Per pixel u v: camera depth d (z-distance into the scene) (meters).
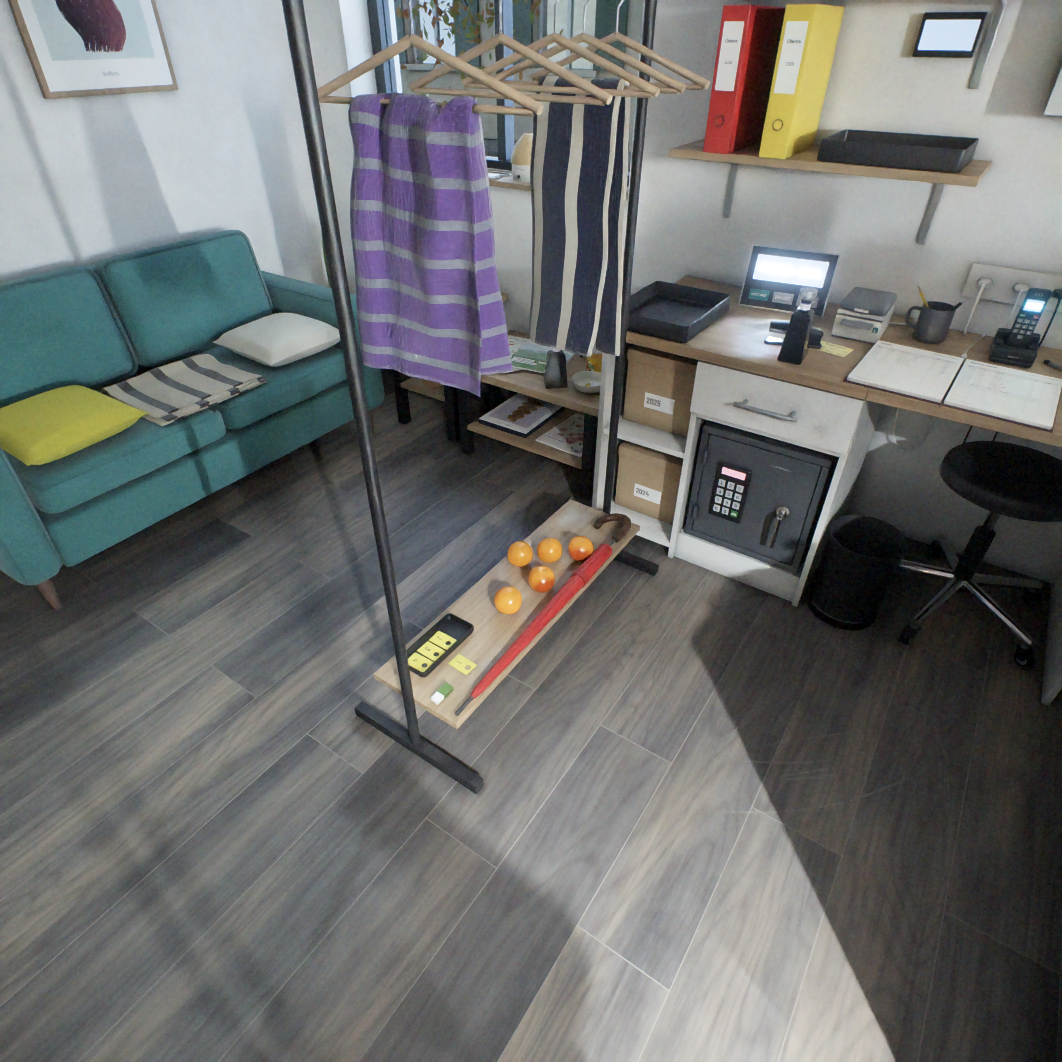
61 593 2.108
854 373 1.644
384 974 1.262
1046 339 1.845
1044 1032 1.190
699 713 1.743
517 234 2.632
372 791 1.564
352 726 1.709
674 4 1.950
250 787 1.571
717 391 1.832
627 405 2.165
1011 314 1.754
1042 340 1.735
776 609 2.055
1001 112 1.669
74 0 2.088
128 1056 1.161
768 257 1.981
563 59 1.413
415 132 0.984
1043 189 1.696
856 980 1.255
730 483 1.993
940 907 1.359
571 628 1.988
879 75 1.767
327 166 0.880
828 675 1.846
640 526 2.298
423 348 1.186
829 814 1.520
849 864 1.429
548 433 2.643
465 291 1.106
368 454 1.136
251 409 2.288
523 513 2.458
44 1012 1.212
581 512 2.158
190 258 2.434
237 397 2.272
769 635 1.967
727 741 1.675
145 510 2.125
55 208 2.250
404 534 2.355
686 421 2.070
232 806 1.533
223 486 2.338
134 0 2.216
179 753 1.644
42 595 2.004
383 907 1.358
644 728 1.705
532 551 1.922
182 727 1.705
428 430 2.963
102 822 1.502
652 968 1.270
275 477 2.652
